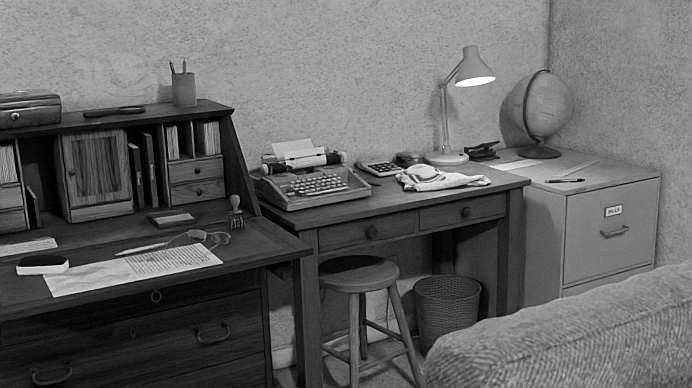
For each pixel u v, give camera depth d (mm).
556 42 3215
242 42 2596
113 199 2266
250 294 2291
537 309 938
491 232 2959
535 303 2800
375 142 2940
